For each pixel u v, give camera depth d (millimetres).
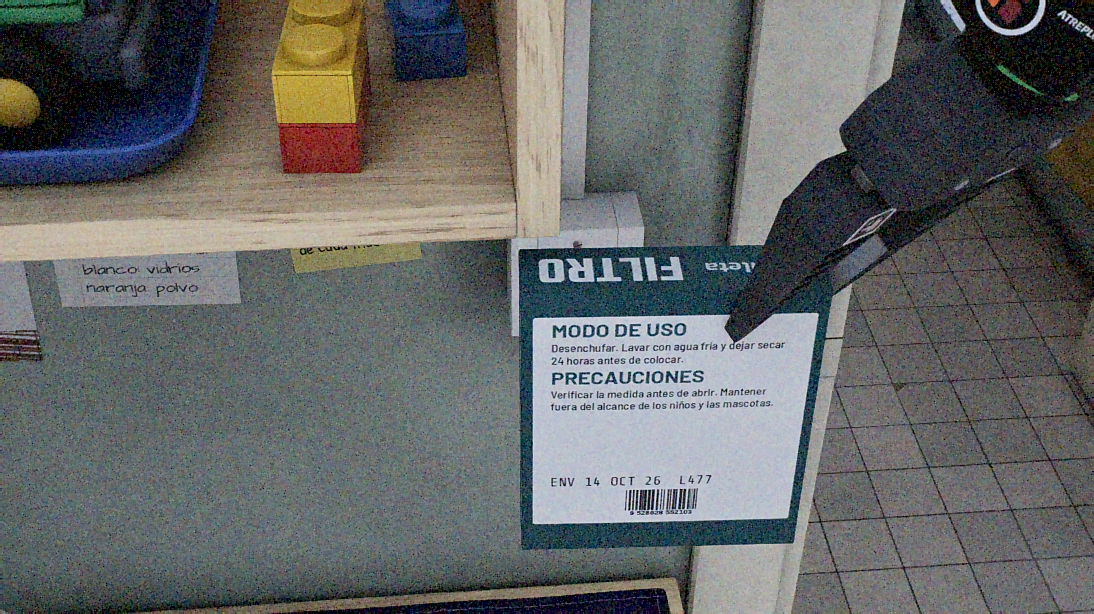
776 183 819
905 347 2485
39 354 867
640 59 778
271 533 986
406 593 1038
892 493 2210
